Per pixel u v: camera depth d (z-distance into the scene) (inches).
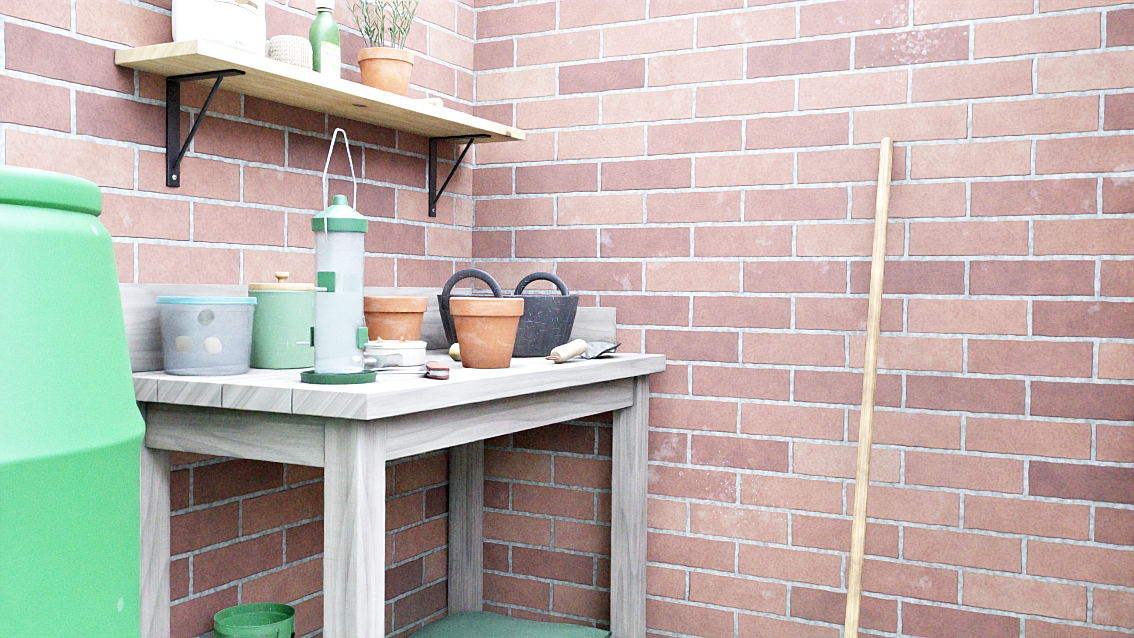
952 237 79.35
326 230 58.13
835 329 83.55
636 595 87.63
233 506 73.05
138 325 64.61
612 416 92.79
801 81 84.49
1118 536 74.52
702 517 89.03
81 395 39.39
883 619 82.20
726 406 87.88
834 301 83.55
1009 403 77.69
